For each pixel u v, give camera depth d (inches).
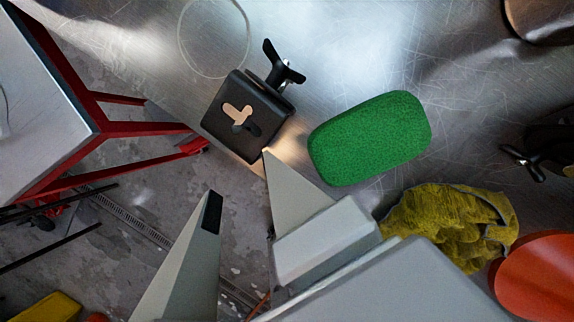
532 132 6.02
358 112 5.30
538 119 6.00
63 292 64.50
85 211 55.24
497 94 6.03
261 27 6.47
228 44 6.72
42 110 12.38
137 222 56.18
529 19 4.97
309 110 6.87
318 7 6.12
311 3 6.12
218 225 3.99
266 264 51.27
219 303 56.47
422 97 6.32
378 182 7.14
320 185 7.45
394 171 6.97
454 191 6.44
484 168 6.56
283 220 2.25
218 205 4.43
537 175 5.60
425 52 6.02
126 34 7.10
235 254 51.84
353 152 5.44
